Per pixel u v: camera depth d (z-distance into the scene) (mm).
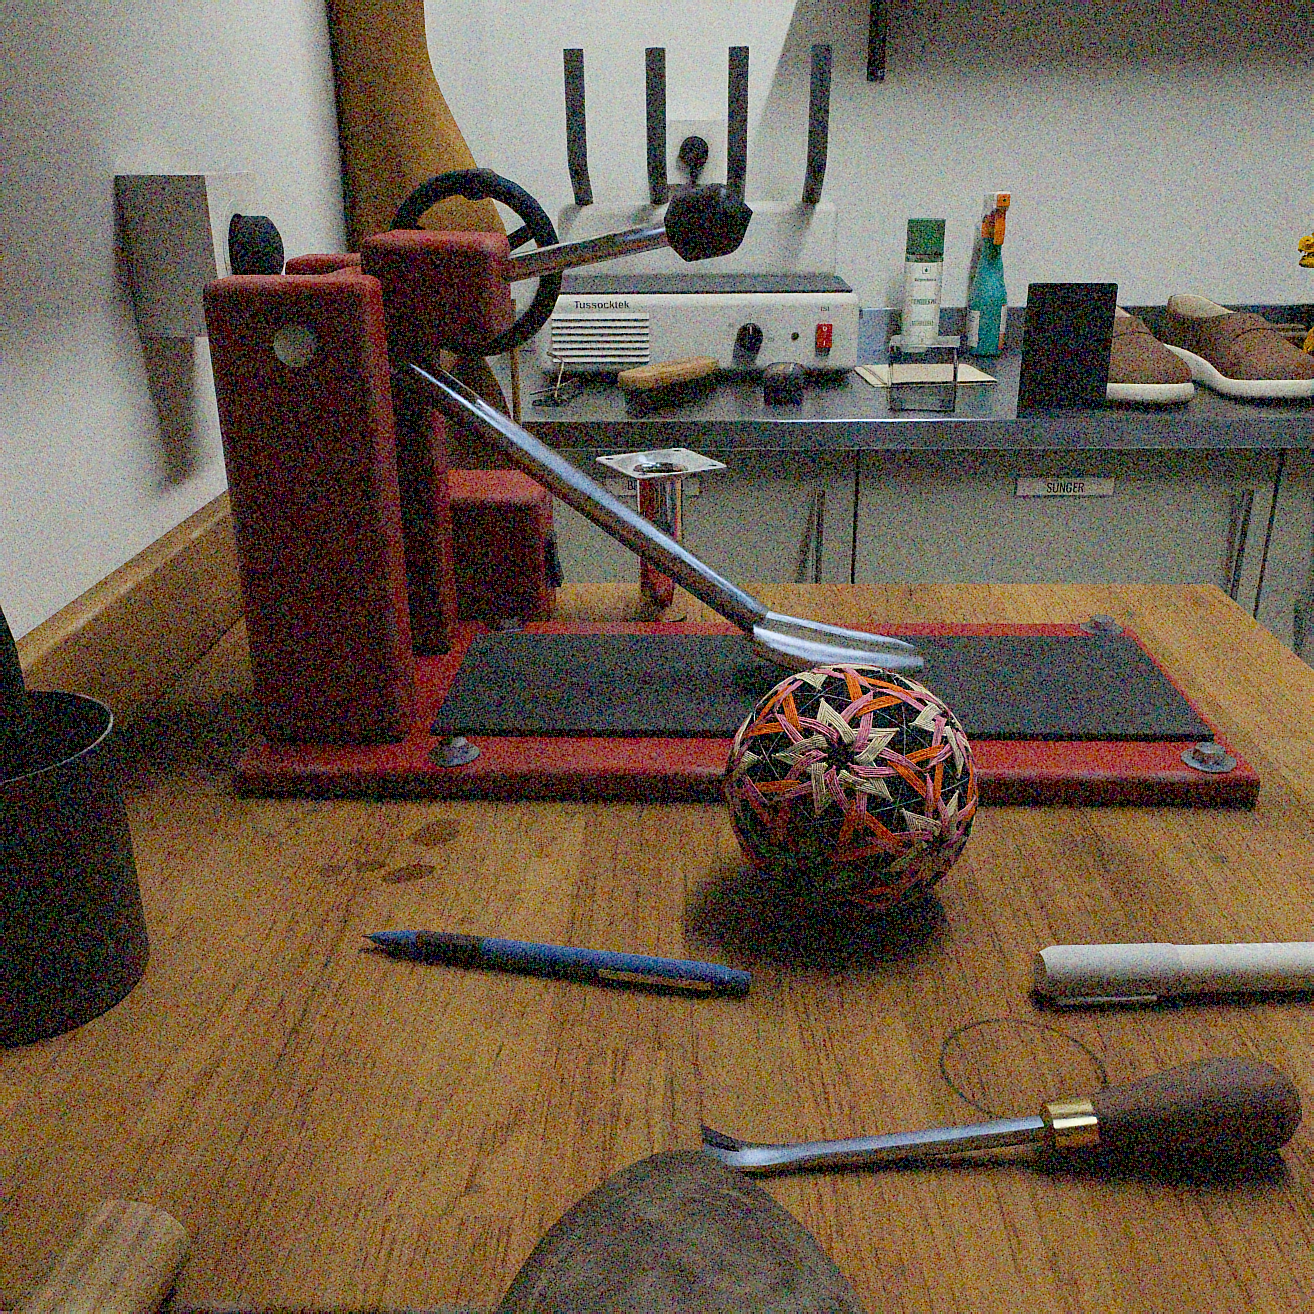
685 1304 273
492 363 1947
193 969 480
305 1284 348
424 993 465
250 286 547
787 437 1516
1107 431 1500
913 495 1566
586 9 1863
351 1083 421
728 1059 430
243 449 571
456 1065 429
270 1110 410
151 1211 341
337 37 1101
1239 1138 374
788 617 679
